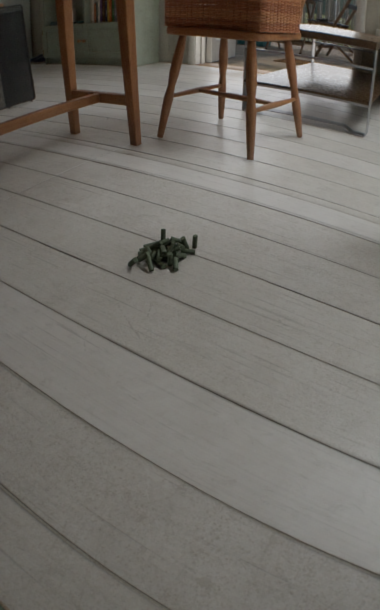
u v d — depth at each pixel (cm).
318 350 76.2
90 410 65.2
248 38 126.4
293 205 121.6
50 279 91.8
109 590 43.4
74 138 169.9
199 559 47.2
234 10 124.8
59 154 154.5
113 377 70.7
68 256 99.0
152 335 78.8
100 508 52.3
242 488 55.2
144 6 307.4
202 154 152.9
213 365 73.3
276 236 107.3
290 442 61.1
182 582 44.7
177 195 124.7
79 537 48.8
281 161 149.9
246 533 50.0
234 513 52.3
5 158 154.1
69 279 91.9
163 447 60.4
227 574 45.5
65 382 69.5
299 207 120.7
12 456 57.7
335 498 53.4
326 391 68.7
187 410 65.8
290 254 100.9
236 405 66.6
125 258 98.4
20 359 73.1
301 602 42.1
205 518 51.7
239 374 71.7
